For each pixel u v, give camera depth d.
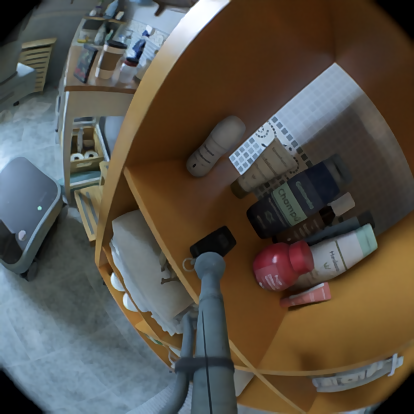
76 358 0.395
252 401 0.250
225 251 0.223
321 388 0.156
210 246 0.211
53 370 0.232
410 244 0.112
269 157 0.281
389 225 0.237
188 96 0.157
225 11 0.068
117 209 0.302
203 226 0.239
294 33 0.104
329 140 0.308
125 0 0.597
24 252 0.369
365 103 0.212
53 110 0.943
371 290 0.135
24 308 0.337
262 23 0.087
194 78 0.136
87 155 0.956
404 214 0.200
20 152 0.624
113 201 0.266
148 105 0.141
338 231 0.256
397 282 0.097
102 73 0.380
